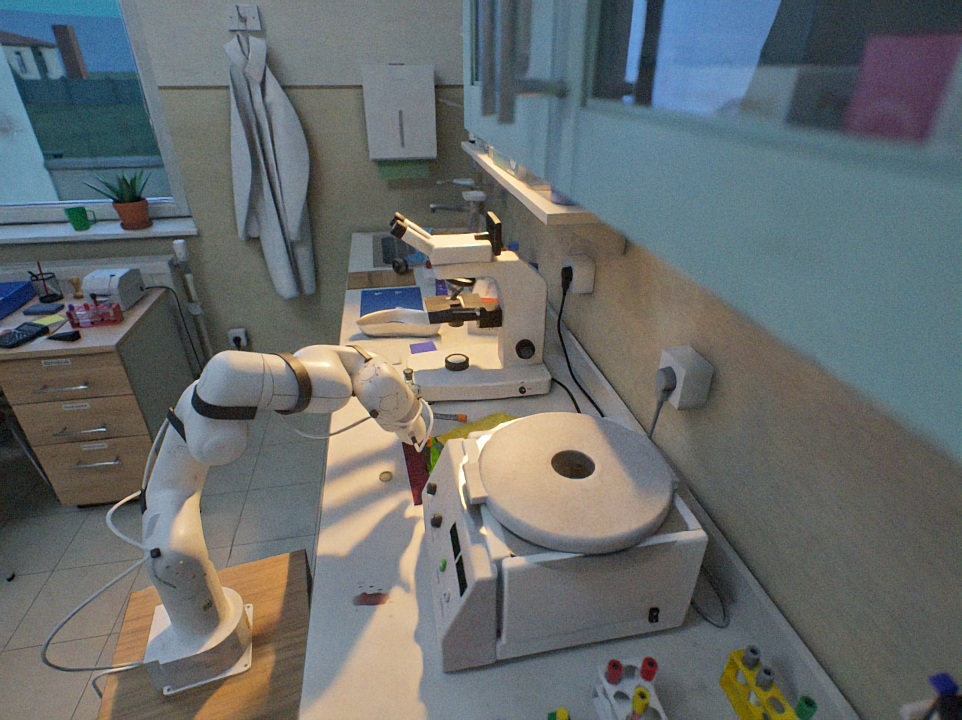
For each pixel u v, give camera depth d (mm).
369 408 831
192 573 781
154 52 1993
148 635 925
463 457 773
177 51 2005
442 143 2336
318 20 2041
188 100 2085
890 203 127
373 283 1861
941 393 119
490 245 1094
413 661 685
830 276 147
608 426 786
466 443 786
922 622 494
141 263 2214
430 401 1215
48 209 2337
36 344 1781
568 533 606
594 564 596
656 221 238
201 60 2032
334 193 2351
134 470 2041
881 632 539
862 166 134
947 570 467
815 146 152
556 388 1265
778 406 658
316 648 700
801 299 158
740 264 184
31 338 1797
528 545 620
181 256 2253
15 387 1803
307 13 2024
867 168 133
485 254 1098
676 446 914
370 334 1491
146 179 2256
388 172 2281
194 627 823
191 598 797
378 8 2059
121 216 2243
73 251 2264
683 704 640
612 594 647
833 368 148
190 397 773
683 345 863
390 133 2163
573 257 1233
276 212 2221
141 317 1989
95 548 1963
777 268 166
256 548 1965
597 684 627
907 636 511
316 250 2454
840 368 146
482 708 635
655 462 715
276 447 2484
